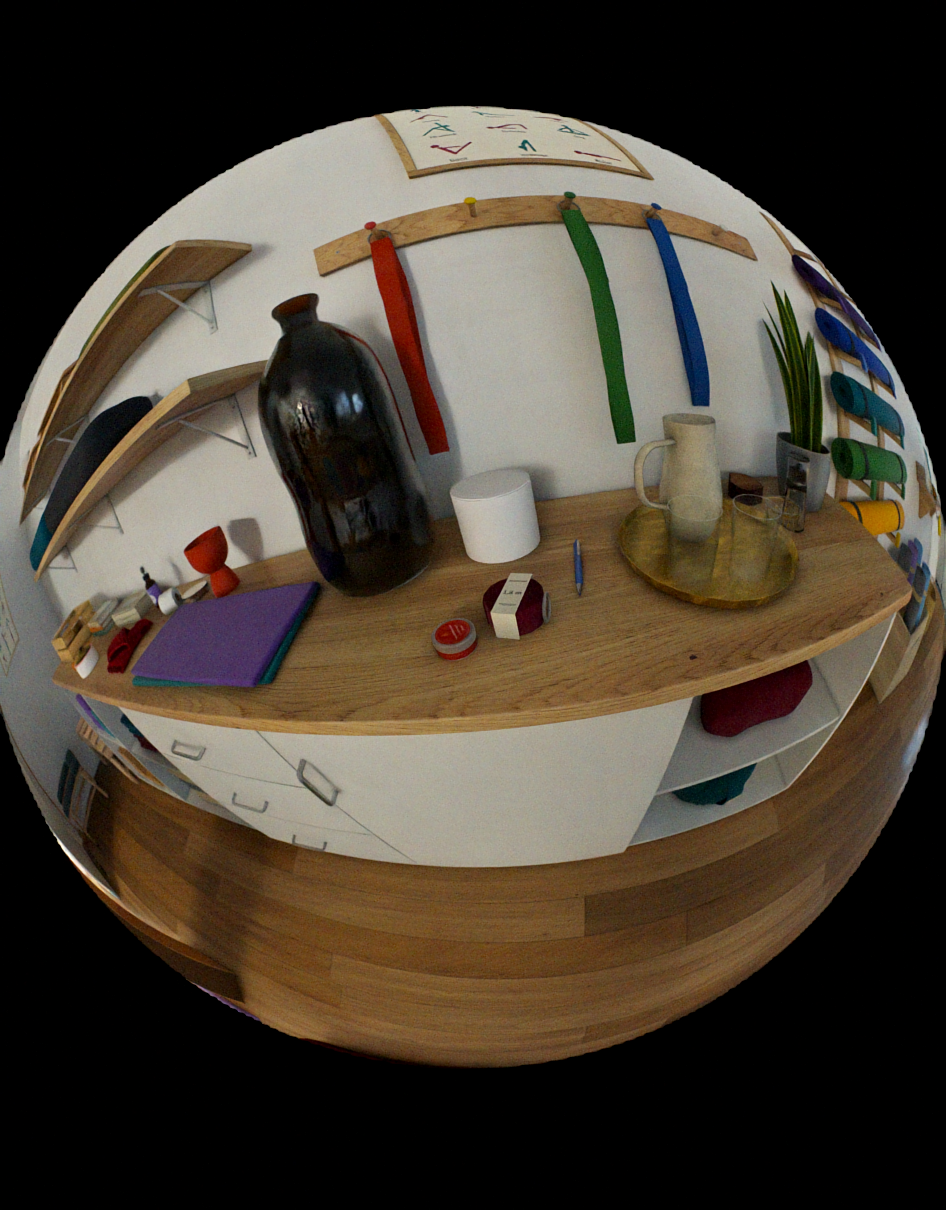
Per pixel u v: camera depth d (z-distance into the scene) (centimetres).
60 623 137.1
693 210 28.9
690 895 63.2
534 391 65.7
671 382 60.4
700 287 45.0
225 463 76.4
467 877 91.3
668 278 42.8
